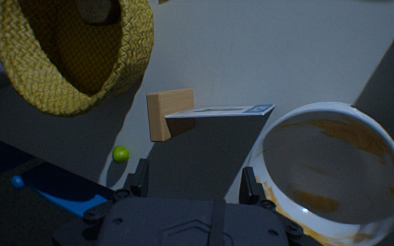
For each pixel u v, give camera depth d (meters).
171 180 0.492
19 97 0.601
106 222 0.178
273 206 0.225
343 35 0.369
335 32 0.372
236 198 0.453
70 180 0.603
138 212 0.184
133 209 0.186
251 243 0.169
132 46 0.404
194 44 0.444
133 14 0.398
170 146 0.484
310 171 0.348
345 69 0.373
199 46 0.441
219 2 0.421
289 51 0.395
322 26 0.376
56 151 0.582
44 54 0.516
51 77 0.508
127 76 0.431
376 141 0.292
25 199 1.627
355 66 0.369
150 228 0.173
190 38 0.445
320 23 0.377
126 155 0.501
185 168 0.479
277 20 0.396
